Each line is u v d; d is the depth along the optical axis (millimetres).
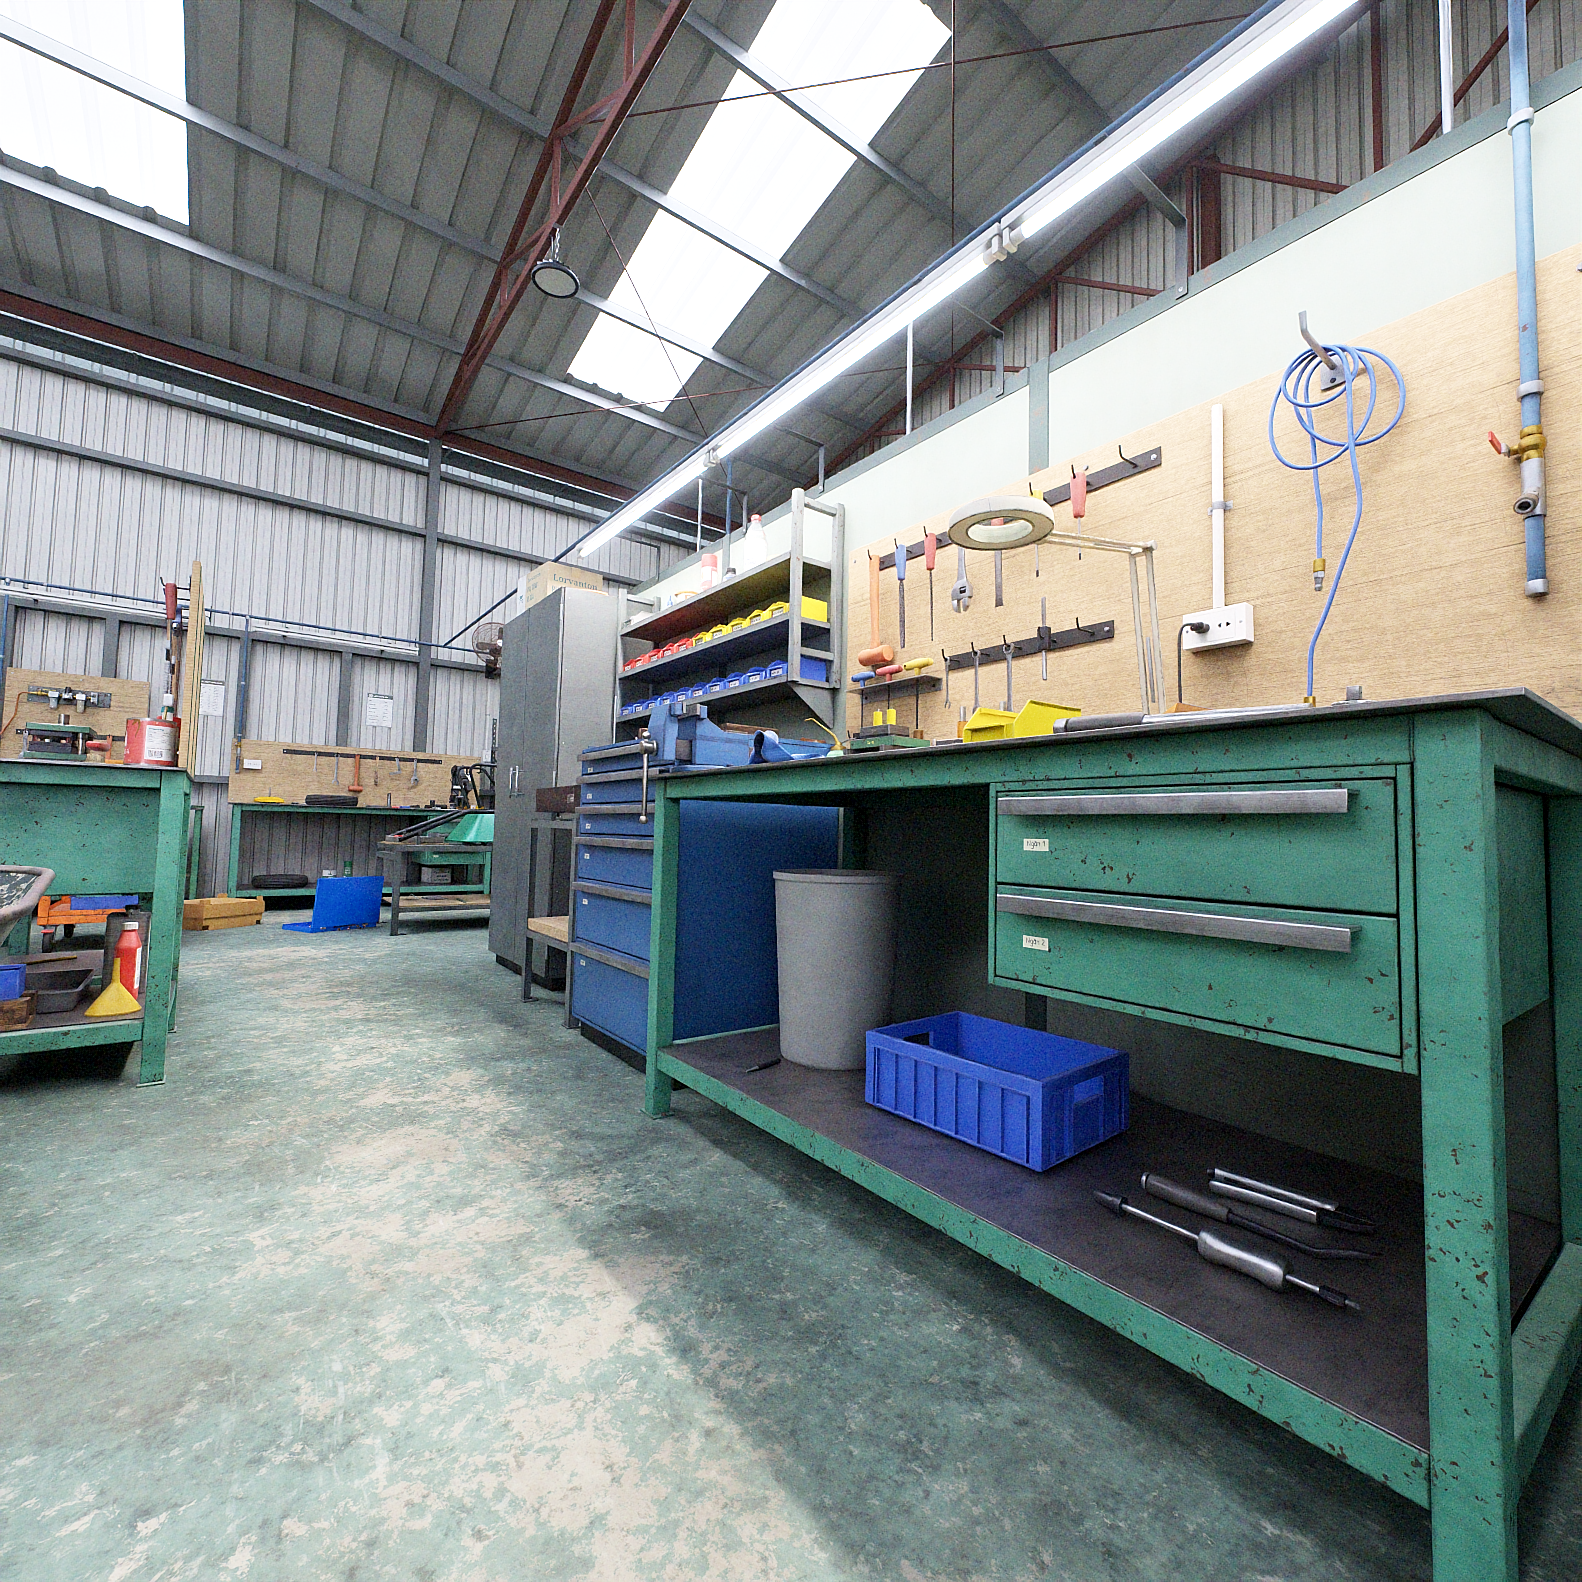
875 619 2282
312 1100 1954
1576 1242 1063
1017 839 1075
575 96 4663
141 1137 1704
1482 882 675
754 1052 1878
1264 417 1480
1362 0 4600
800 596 2400
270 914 5767
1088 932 980
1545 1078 1139
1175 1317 873
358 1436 889
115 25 4262
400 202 5367
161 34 4320
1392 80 4648
